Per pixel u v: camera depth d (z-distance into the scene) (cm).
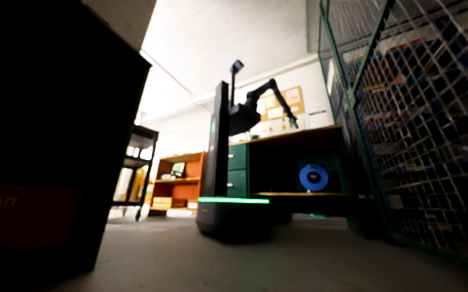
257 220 96.3
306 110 210.2
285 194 143.1
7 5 54.2
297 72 236.5
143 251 65.8
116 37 63.9
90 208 58.0
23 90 63.1
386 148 156.8
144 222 150.2
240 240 89.7
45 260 41.6
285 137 152.7
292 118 147.9
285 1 178.6
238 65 158.4
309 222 189.4
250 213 94.4
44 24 59.8
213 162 110.7
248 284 41.6
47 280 40.8
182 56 250.1
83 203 62.0
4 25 60.6
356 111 117.0
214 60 255.6
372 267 55.6
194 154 206.0
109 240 81.7
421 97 145.3
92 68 79.5
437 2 175.8
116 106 79.0
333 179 167.2
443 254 52.8
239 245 79.2
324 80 206.6
